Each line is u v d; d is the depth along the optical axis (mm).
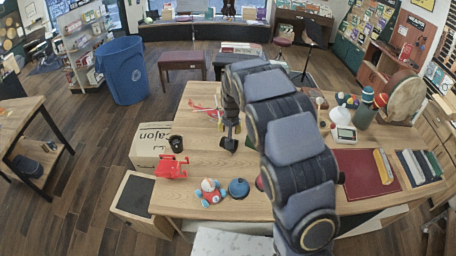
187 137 855
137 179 1078
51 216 1198
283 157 153
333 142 854
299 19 3569
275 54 3570
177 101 2395
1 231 861
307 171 150
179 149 771
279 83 186
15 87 2035
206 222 961
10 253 756
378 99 790
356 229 1173
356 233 1149
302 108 166
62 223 1182
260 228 941
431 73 1503
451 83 1157
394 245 1080
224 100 424
